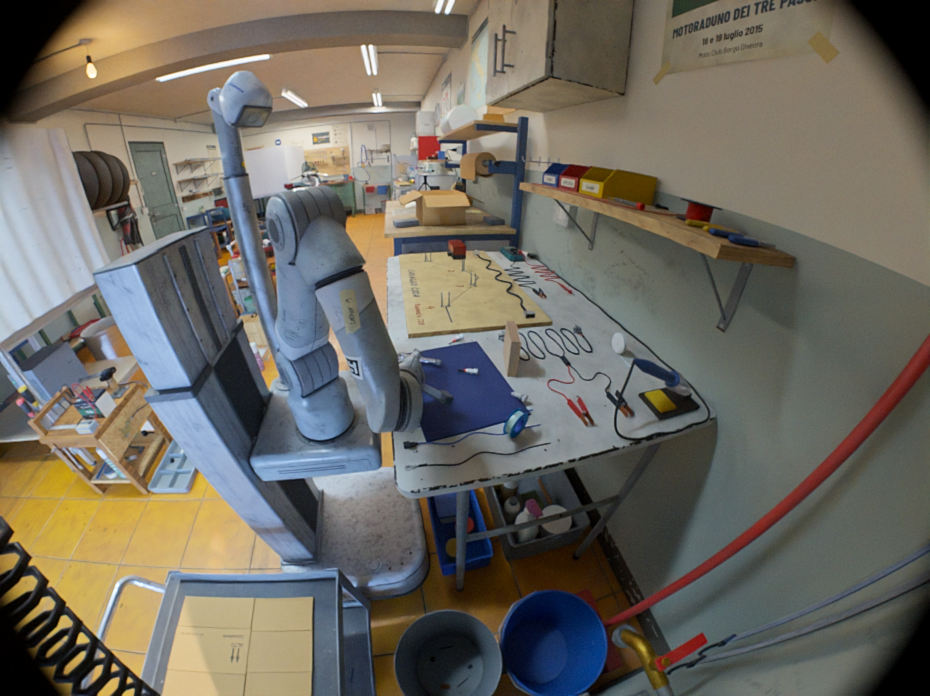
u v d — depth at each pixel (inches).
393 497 39.42
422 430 21.05
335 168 259.16
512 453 19.66
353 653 25.30
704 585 22.93
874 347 10.65
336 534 34.26
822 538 13.11
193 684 13.43
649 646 11.64
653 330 30.29
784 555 15.67
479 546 42.75
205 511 42.34
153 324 13.24
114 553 32.03
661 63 20.53
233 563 36.28
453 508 45.00
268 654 16.74
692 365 25.52
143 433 47.89
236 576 20.93
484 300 37.62
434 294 38.77
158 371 14.79
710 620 21.43
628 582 35.14
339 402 23.44
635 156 27.73
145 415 45.06
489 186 76.45
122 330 12.75
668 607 27.34
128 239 102.20
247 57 66.68
